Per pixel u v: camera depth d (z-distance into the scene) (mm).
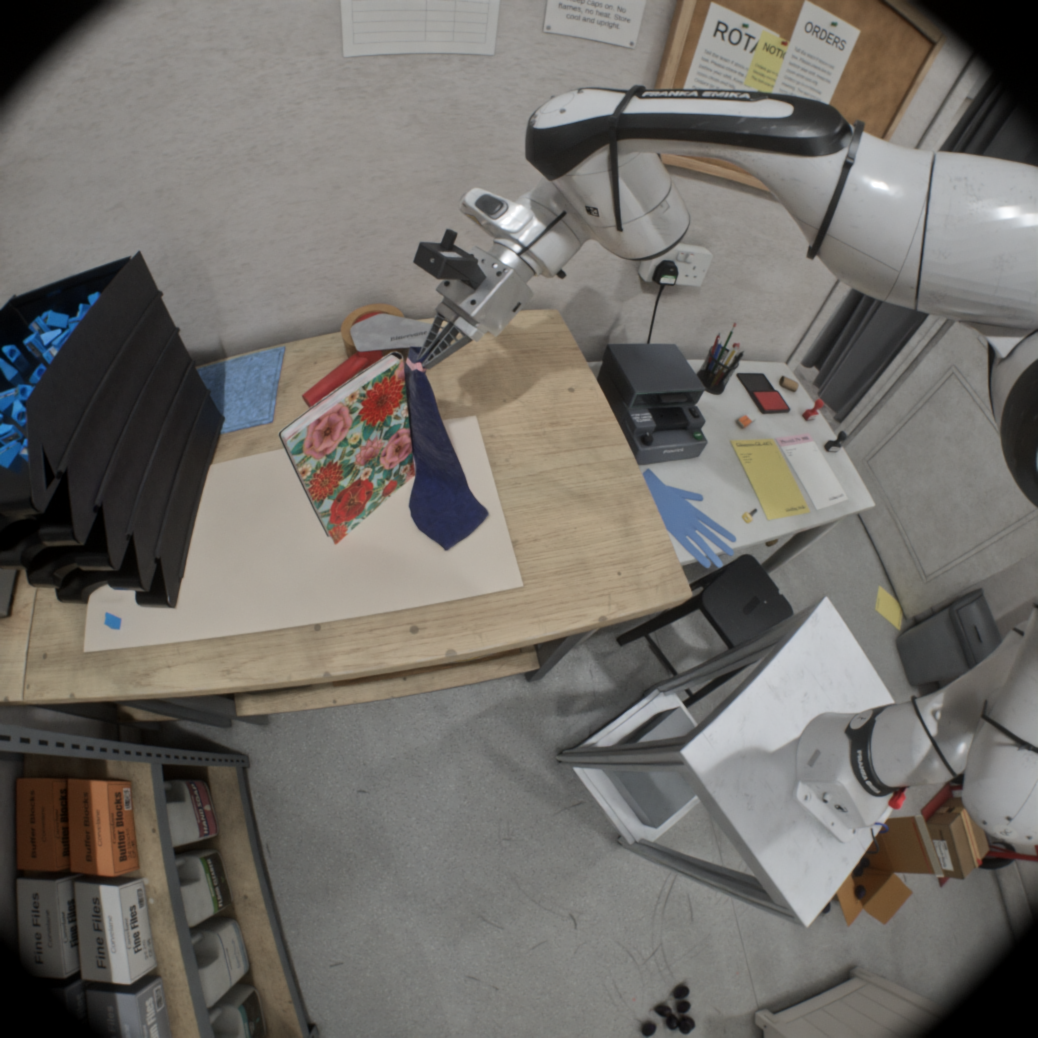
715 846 1121
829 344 1992
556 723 1316
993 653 285
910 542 1545
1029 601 998
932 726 311
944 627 1244
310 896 943
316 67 357
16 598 442
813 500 900
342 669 492
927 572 1454
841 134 148
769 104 166
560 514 623
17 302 320
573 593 569
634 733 1177
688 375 844
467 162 557
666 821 1046
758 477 910
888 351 1575
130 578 413
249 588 520
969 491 1199
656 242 337
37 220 347
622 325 963
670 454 866
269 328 729
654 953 927
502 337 795
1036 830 149
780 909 420
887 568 1699
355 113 436
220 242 539
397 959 875
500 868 1070
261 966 730
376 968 849
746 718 535
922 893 951
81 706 765
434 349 453
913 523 1518
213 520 558
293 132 430
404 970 858
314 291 696
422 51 376
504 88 451
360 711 1269
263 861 973
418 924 947
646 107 210
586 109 233
